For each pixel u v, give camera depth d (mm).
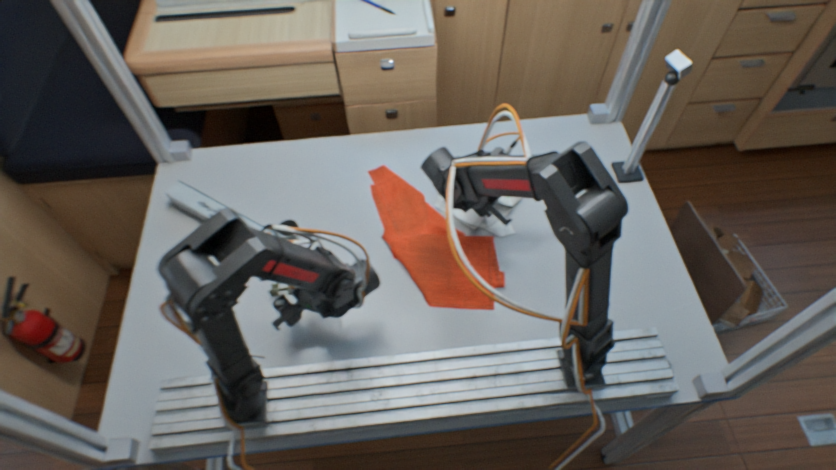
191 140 1494
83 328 1766
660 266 1101
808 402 1646
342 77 1336
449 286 1076
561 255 1120
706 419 1624
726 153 2217
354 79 1345
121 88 1101
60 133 1486
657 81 1837
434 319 1045
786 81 1834
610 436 1602
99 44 1002
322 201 1213
